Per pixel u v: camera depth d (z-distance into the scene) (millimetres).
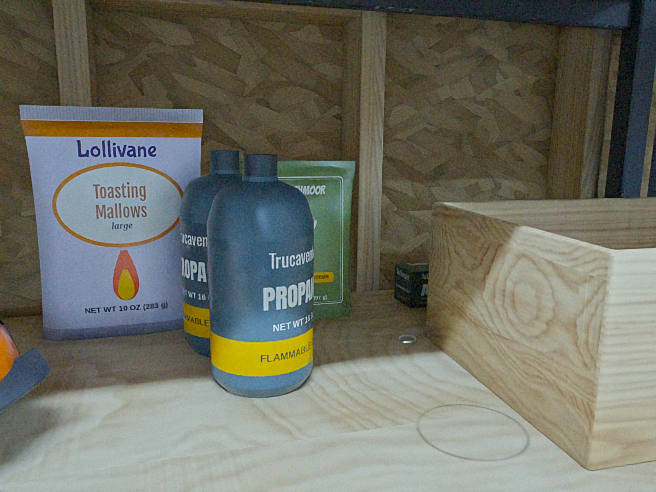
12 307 829
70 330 636
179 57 830
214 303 499
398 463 408
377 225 874
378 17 812
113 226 611
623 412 397
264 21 854
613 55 1042
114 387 524
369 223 869
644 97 887
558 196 1025
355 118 853
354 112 856
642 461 410
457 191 1003
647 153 1108
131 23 803
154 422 462
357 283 883
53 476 388
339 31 889
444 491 376
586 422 399
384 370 568
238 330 486
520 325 473
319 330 681
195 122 656
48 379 539
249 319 482
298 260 488
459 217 569
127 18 800
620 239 698
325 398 507
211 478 388
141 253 625
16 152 792
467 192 1010
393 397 510
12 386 385
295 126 898
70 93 717
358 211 861
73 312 628
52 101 793
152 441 433
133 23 804
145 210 621
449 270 596
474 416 477
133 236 620
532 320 456
